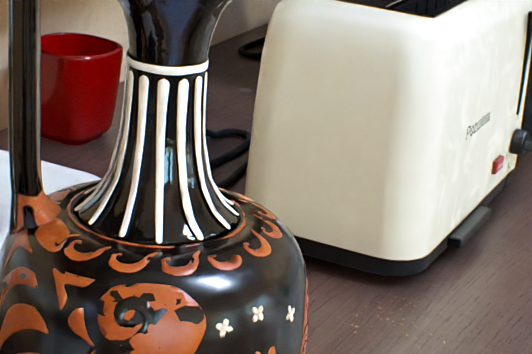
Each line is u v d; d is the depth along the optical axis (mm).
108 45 1154
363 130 880
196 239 477
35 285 465
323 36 878
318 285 902
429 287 915
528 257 983
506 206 1084
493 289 922
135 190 478
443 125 883
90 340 454
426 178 885
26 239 480
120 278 455
